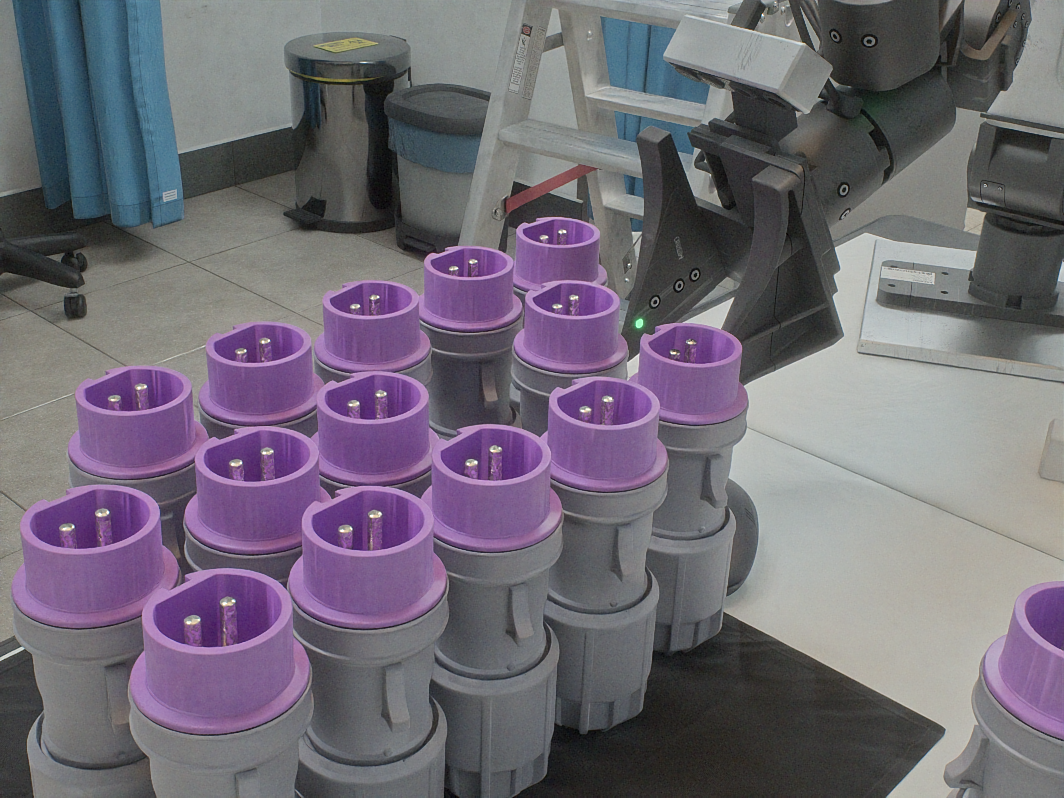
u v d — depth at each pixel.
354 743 0.476
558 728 0.598
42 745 0.486
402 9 3.304
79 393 0.532
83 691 0.457
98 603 0.444
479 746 0.534
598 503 0.531
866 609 0.694
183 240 3.148
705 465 0.597
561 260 0.699
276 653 0.405
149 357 2.598
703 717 0.615
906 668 0.652
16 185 3.045
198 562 0.493
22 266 2.734
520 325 0.678
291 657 0.418
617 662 0.572
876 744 0.603
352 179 3.154
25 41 2.851
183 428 0.536
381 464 0.529
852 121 0.670
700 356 0.615
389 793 0.480
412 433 0.531
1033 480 0.815
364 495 0.477
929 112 0.680
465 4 3.151
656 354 0.582
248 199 3.413
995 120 0.933
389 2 3.328
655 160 0.685
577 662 0.570
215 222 3.260
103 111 2.816
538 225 0.726
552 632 0.554
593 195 2.600
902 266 1.062
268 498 0.479
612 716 0.589
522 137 2.193
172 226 3.227
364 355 0.615
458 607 0.510
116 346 2.637
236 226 3.241
